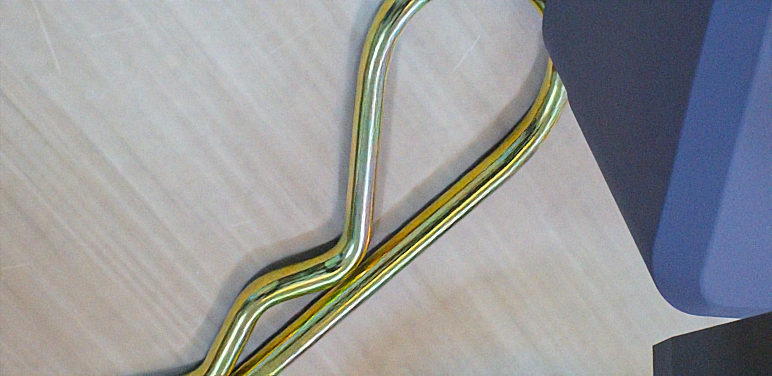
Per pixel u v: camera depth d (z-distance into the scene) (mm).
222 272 301
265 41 283
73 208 289
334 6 283
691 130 235
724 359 178
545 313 322
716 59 230
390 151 298
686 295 244
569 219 313
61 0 272
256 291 300
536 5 287
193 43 280
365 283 304
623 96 253
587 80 265
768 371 166
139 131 285
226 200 295
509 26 292
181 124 286
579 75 267
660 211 242
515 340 323
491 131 301
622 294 324
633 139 250
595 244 317
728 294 243
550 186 309
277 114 290
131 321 301
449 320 317
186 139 288
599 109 260
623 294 324
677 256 242
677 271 243
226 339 303
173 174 290
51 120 280
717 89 232
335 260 301
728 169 234
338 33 285
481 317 319
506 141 300
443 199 302
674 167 238
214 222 296
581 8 267
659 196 242
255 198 296
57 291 295
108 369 305
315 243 303
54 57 276
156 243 295
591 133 263
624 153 252
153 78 281
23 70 275
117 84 280
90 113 281
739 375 174
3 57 274
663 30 241
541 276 318
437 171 302
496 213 309
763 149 233
